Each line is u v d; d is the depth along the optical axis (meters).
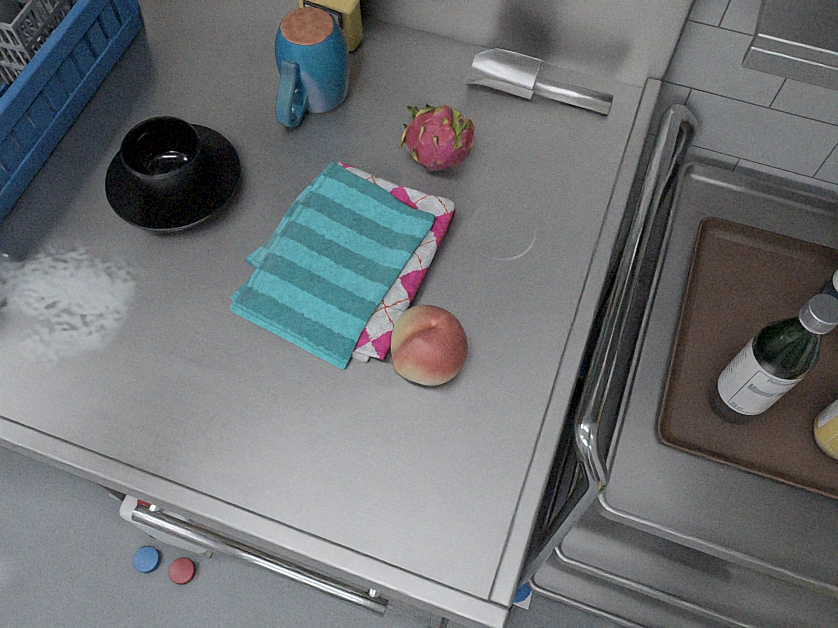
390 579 0.691
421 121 0.875
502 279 0.862
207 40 1.035
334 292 0.815
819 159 1.021
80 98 0.966
